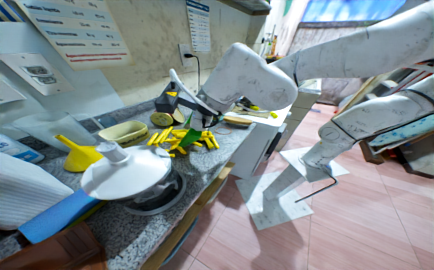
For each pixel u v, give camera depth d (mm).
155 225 250
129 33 472
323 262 773
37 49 334
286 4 1281
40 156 372
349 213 1006
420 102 280
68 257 200
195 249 808
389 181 1259
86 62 411
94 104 482
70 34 362
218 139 481
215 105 250
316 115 2434
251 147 827
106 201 281
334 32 2071
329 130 395
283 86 199
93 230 241
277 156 1506
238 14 932
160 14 526
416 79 1268
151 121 578
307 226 926
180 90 269
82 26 373
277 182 863
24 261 181
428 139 1327
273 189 936
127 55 492
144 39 520
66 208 253
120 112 560
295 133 1913
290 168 707
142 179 192
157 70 622
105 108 517
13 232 236
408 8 191
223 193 1116
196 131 288
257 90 209
